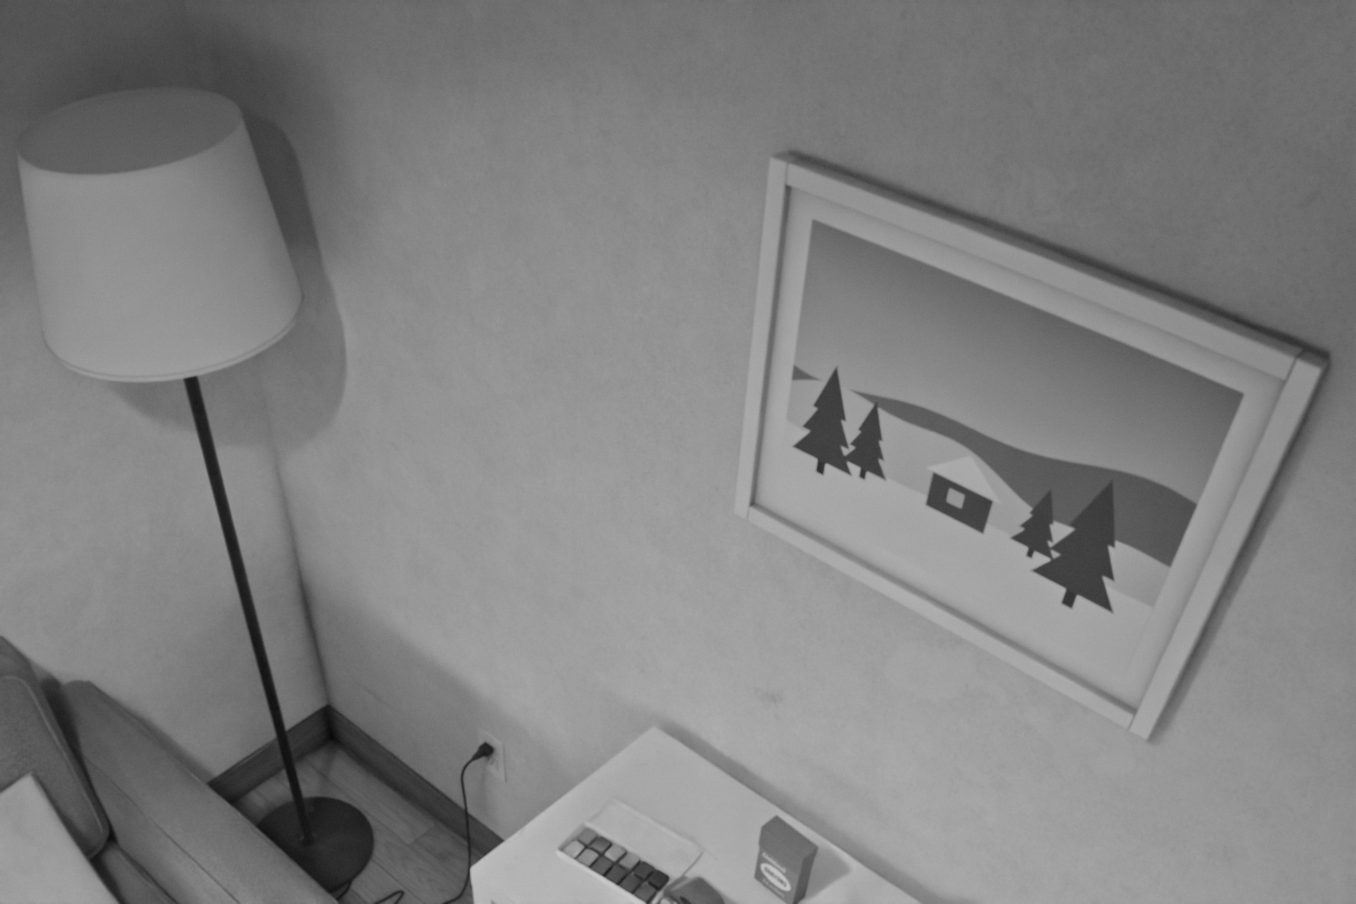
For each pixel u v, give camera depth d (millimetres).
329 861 2754
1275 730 1222
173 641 2503
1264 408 1035
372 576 2430
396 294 1856
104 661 2402
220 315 1682
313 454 2321
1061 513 1242
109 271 1606
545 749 2328
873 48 1117
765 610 1675
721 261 1389
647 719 2028
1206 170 975
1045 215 1095
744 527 1612
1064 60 1003
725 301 1419
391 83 1599
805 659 1673
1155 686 1263
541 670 2178
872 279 1243
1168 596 1207
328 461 2296
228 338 1705
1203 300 1037
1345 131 886
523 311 1676
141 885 2214
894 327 1257
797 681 1710
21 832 1954
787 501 1508
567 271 1573
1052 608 1317
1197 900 1417
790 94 1205
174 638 2501
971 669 1471
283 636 2725
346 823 2825
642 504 1731
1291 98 899
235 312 1694
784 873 1704
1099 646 1300
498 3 1396
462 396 1886
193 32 1835
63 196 1552
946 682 1512
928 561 1403
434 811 2836
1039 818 1528
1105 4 955
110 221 1563
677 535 1716
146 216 1566
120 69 1798
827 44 1146
